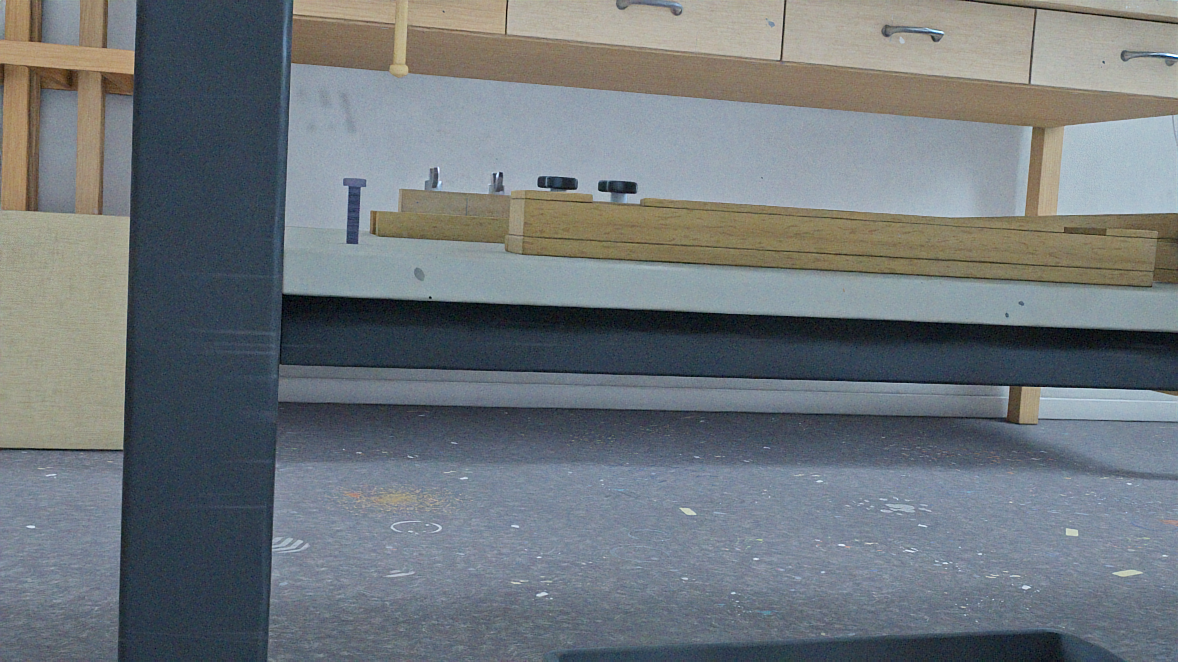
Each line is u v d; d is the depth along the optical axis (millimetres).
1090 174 3193
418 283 479
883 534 1865
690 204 556
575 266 493
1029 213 3093
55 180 2615
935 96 2524
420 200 865
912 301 529
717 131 2947
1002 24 2252
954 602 1534
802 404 3055
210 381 338
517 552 1644
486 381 2873
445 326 511
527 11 2048
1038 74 2279
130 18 2619
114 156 2637
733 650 866
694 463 2339
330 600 1397
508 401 2880
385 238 696
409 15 2004
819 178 3019
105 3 2545
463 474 2116
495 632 1323
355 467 2121
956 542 1843
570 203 542
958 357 568
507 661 1239
